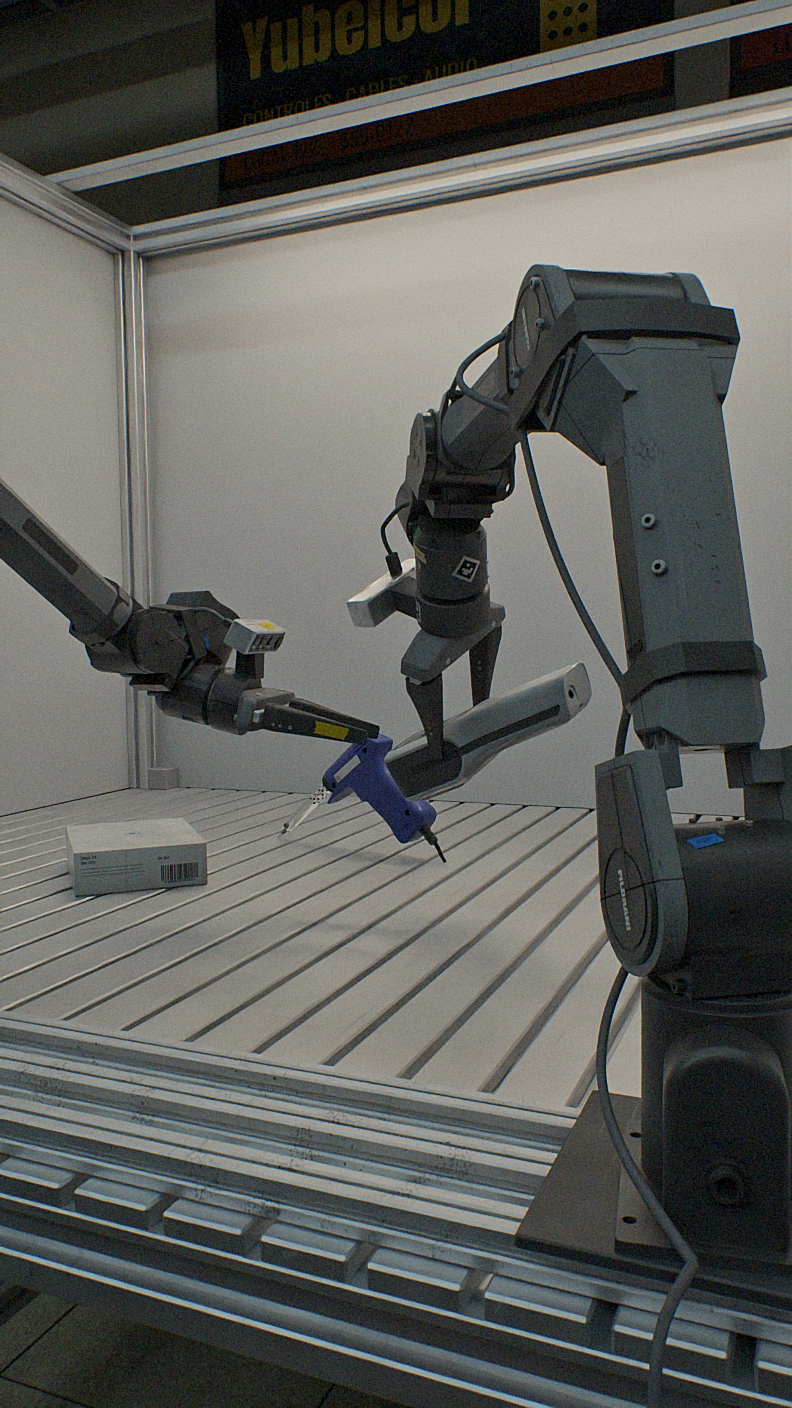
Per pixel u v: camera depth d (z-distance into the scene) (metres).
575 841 1.286
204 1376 1.615
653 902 0.396
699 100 1.921
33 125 2.521
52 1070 0.572
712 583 0.433
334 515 1.667
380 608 0.879
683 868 0.398
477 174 1.500
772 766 0.433
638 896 0.407
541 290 0.496
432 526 0.824
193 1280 0.486
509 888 1.052
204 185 2.343
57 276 1.639
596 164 1.456
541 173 1.487
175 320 1.767
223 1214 0.463
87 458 1.708
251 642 0.947
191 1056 0.589
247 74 2.288
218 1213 0.464
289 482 1.696
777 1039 0.402
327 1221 0.445
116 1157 0.494
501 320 1.538
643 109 1.962
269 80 2.268
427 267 1.580
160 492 1.799
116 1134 0.497
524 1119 0.508
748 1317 0.377
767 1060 0.380
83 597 0.880
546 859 1.185
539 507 0.511
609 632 1.500
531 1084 0.592
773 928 0.402
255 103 2.285
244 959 0.835
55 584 0.865
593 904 0.985
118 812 1.559
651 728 0.434
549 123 2.032
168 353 1.776
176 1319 0.478
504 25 2.058
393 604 0.890
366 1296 0.426
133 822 1.210
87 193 2.470
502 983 0.795
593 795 1.522
